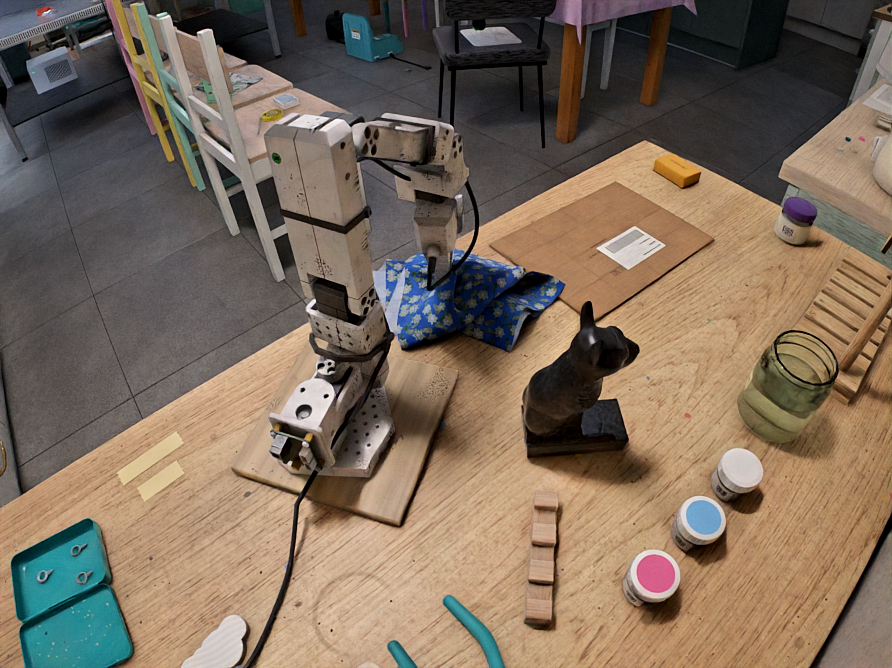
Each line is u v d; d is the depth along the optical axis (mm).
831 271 589
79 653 322
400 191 486
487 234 655
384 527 403
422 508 413
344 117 321
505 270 552
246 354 1537
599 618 346
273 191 2164
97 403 1422
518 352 521
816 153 704
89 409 1407
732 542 375
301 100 1719
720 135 2414
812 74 3171
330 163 294
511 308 525
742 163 2221
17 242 2067
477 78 2941
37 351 1580
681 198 701
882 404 449
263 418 467
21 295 1796
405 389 484
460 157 449
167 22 1362
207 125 1640
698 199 699
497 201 2030
